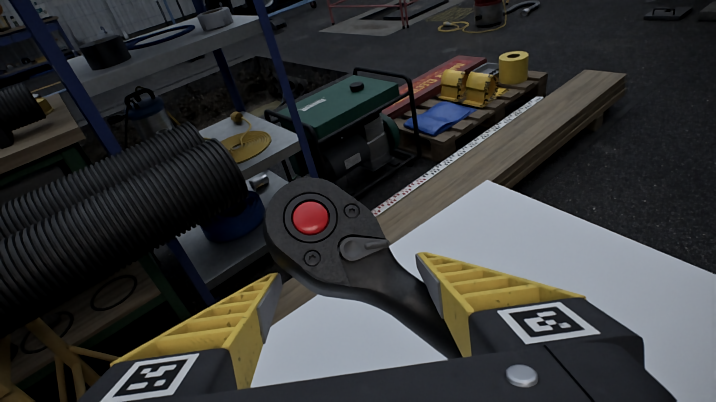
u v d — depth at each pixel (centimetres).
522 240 52.5
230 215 196.9
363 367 42.7
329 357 44.5
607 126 213.6
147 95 481.4
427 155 226.0
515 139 187.8
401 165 219.4
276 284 18.3
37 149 109.6
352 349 44.7
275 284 18.1
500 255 51.2
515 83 247.7
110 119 161.1
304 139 165.7
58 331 144.1
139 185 88.9
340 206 18.1
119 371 10.8
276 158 160.9
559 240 51.1
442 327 16.4
